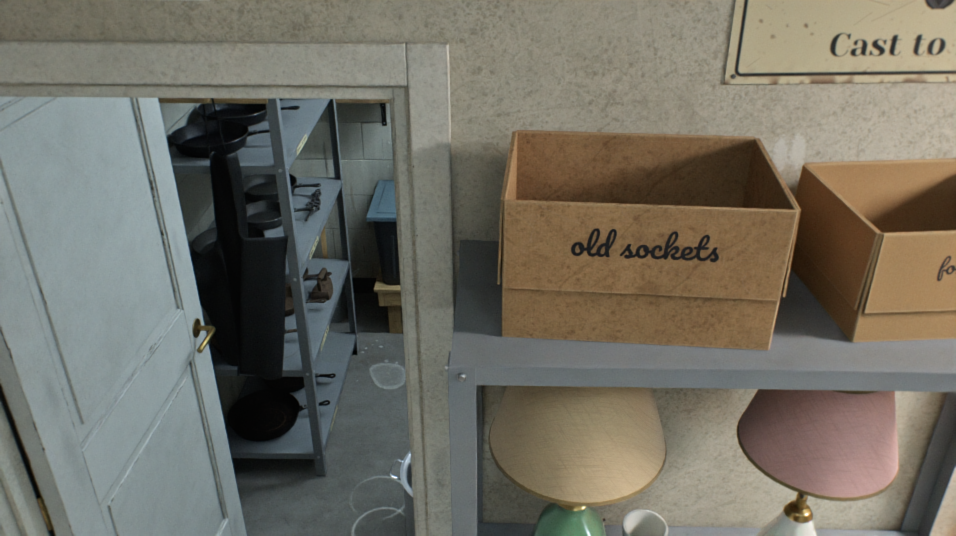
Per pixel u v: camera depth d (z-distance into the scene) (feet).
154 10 3.857
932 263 3.329
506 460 4.034
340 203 12.357
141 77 3.972
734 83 3.946
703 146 3.885
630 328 3.484
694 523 5.415
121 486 6.984
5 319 5.321
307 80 3.956
